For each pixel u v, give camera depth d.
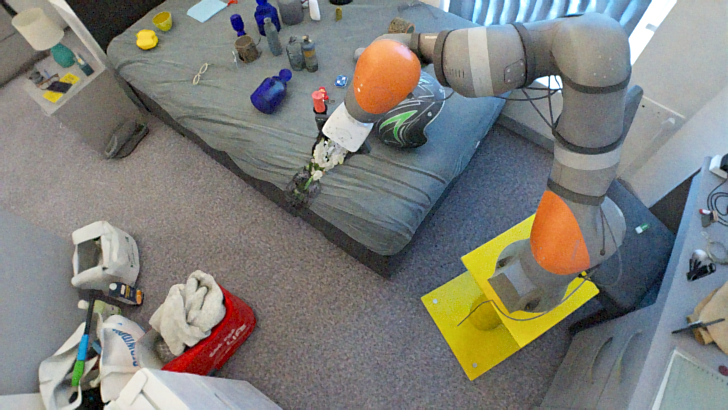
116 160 2.253
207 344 1.429
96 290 1.859
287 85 1.599
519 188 2.068
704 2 1.157
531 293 1.038
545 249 0.812
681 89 1.417
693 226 1.127
